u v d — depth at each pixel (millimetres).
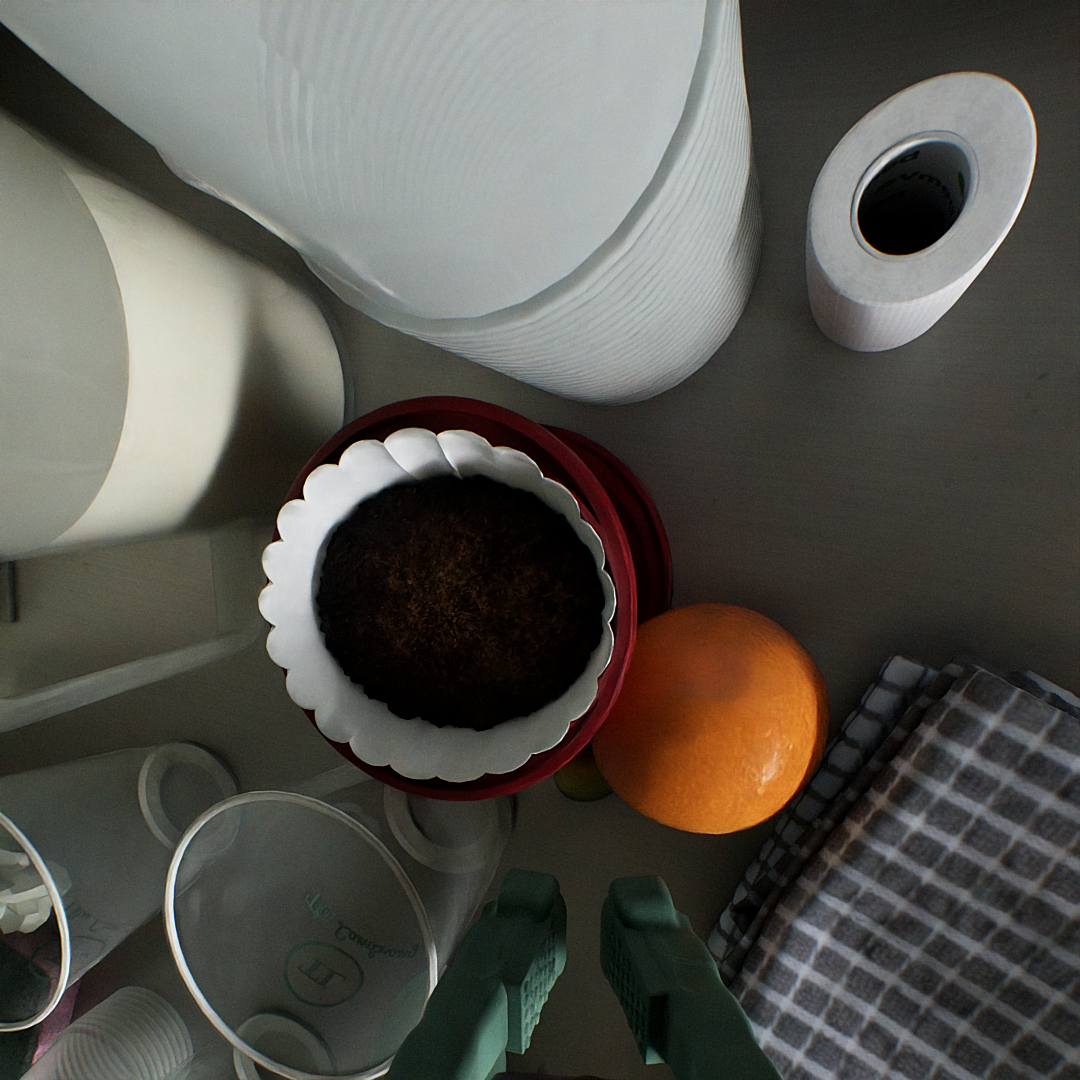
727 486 293
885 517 277
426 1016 193
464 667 259
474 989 199
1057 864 226
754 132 267
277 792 240
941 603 277
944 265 196
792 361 277
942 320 260
